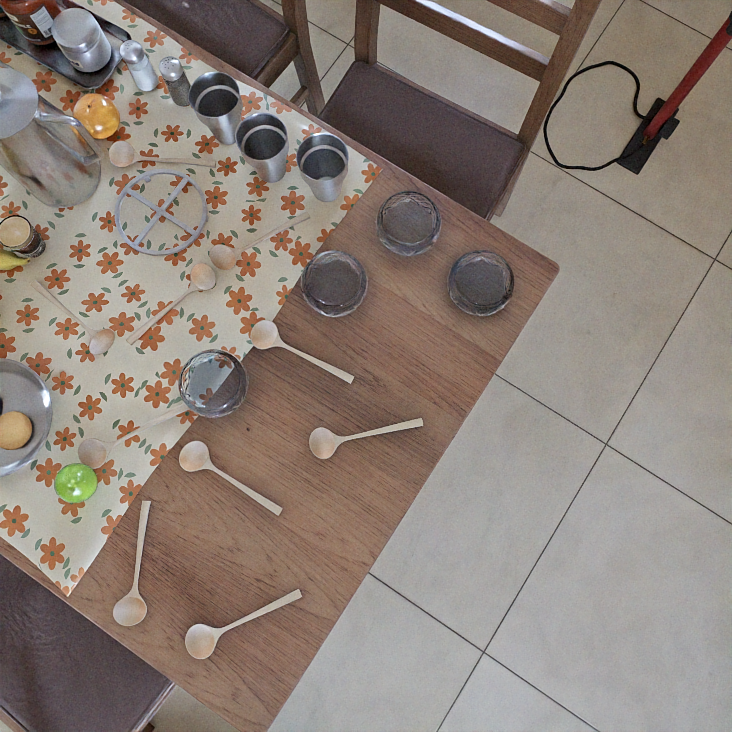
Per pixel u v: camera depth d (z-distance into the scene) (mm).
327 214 1023
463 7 1957
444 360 978
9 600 1199
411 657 1598
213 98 1005
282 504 936
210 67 1074
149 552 924
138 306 994
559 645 1603
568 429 1707
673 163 1856
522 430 1707
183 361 977
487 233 1017
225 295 997
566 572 1637
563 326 1762
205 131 1052
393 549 1648
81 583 916
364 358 978
